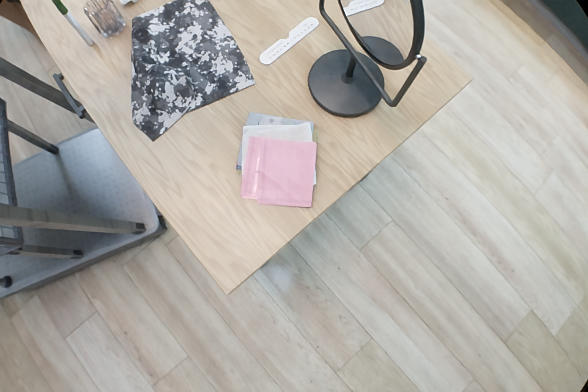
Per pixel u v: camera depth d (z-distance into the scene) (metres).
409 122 0.560
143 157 0.541
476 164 1.336
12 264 1.069
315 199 0.526
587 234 1.265
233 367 1.142
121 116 0.560
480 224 1.274
